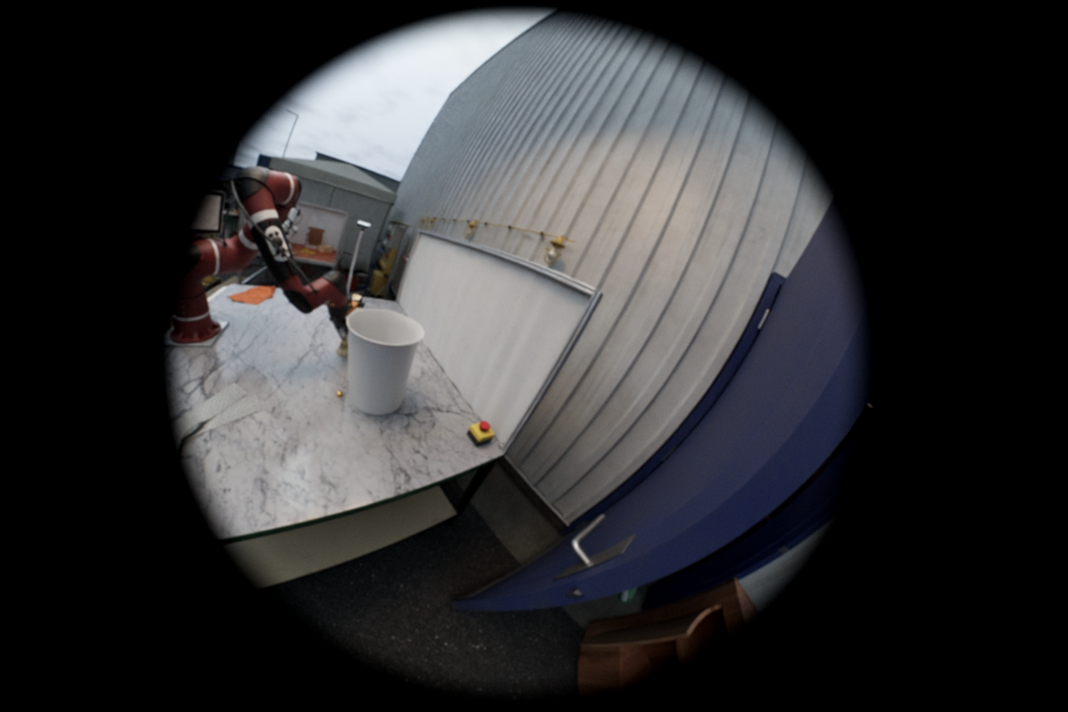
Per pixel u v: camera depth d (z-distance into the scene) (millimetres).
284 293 367
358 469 408
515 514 1265
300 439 362
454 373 961
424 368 964
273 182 233
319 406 480
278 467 270
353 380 518
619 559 200
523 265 696
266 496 206
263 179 201
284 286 357
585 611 690
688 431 781
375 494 380
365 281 3869
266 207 239
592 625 588
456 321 957
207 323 295
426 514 840
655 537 185
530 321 677
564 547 667
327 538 479
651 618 412
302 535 420
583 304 559
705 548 119
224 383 283
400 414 654
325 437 418
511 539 1069
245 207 196
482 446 711
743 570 418
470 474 1438
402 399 679
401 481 450
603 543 345
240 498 161
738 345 645
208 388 233
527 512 1315
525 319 692
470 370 875
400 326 674
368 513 685
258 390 361
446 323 1016
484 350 818
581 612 682
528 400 682
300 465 313
